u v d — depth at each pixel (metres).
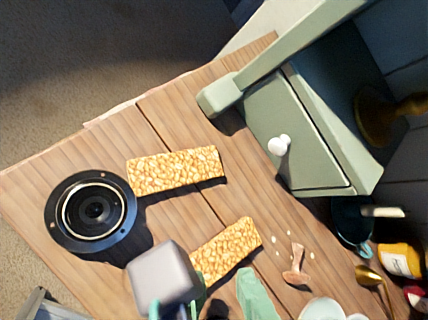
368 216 0.417
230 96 0.322
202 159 0.309
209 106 0.315
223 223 0.325
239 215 0.337
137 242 0.268
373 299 0.440
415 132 0.369
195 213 0.307
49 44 1.055
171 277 0.097
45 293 0.901
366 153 0.298
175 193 0.299
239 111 0.362
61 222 0.221
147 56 1.265
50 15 1.078
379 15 0.320
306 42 0.231
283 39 0.245
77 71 1.090
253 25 0.472
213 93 0.310
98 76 1.129
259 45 0.416
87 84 1.100
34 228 0.228
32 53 1.019
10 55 0.981
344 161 0.285
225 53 0.563
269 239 0.354
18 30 1.009
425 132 0.360
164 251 0.104
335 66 0.300
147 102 0.303
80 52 1.110
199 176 0.303
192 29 1.432
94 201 0.224
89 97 1.095
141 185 0.268
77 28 1.123
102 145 0.269
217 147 0.339
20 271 0.879
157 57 1.291
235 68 0.381
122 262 0.258
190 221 0.302
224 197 0.331
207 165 0.311
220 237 0.302
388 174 0.439
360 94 0.305
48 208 0.224
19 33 1.009
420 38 0.305
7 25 0.994
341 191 0.315
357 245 0.417
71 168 0.251
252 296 0.199
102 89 1.128
